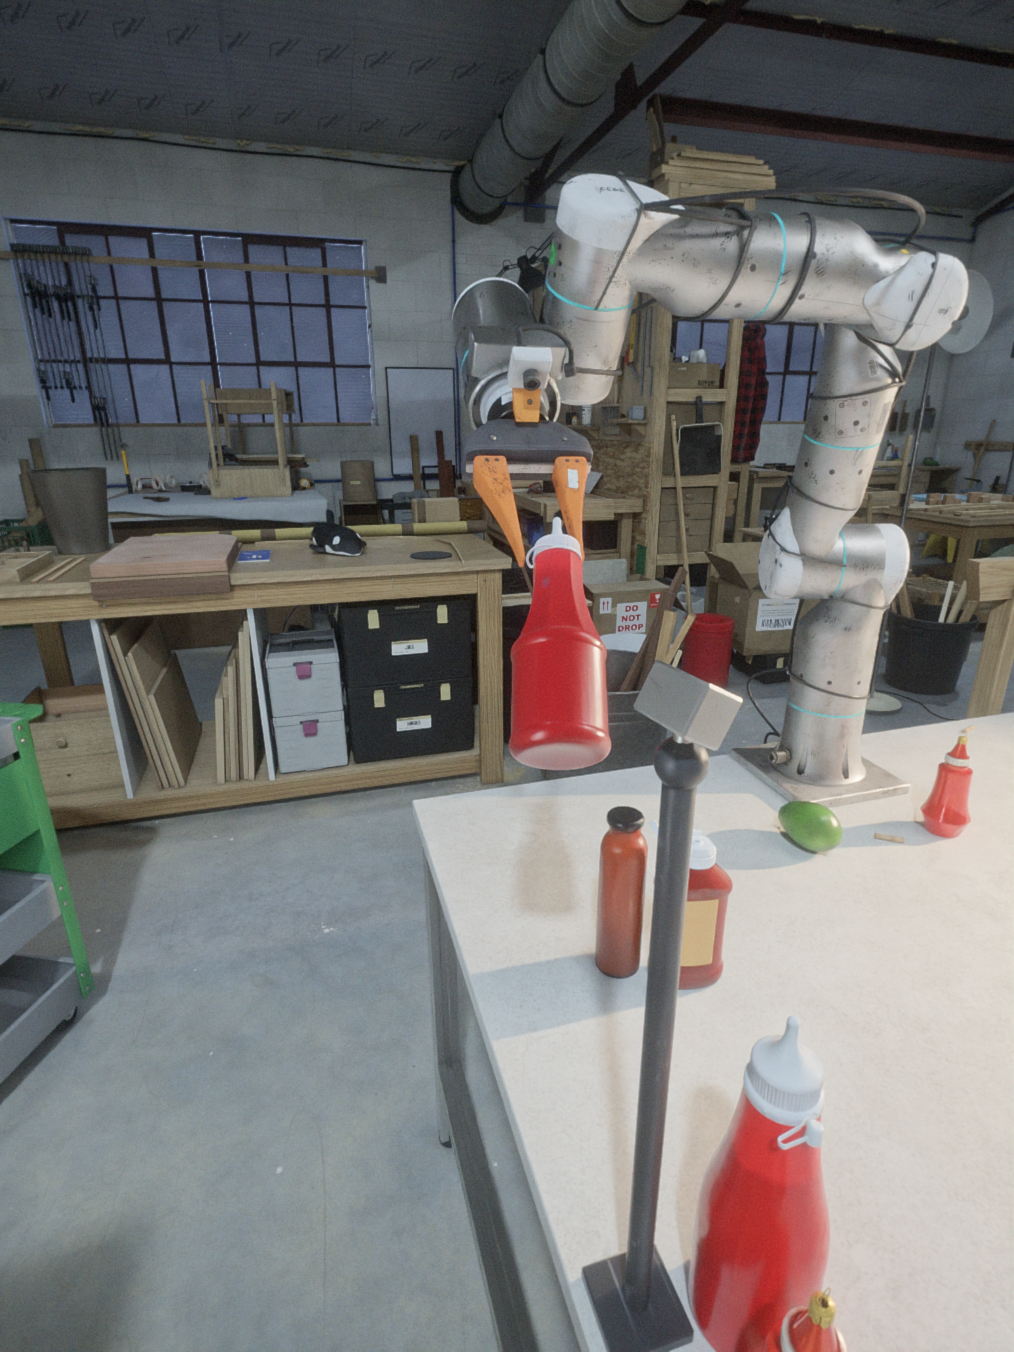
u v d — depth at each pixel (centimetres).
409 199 572.1
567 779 125.5
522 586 377.6
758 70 505.9
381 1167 136.4
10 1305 115.2
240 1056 160.4
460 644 266.6
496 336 70.0
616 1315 49.1
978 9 470.2
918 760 132.0
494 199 545.6
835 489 101.2
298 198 551.3
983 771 127.8
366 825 252.5
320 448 613.4
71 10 415.4
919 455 785.6
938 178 653.1
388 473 635.7
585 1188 58.4
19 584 212.0
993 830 109.3
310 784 264.0
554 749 51.9
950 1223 55.8
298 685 253.9
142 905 210.9
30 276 517.8
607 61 338.5
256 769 267.6
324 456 616.3
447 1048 132.7
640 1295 48.6
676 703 33.6
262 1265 120.6
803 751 120.6
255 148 533.8
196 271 556.2
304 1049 162.2
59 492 249.4
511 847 105.4
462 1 431.6
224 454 507.9
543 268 581.1
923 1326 49.4
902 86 533.5
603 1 308.4
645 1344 47.5
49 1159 138.1
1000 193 685.4
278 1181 133.9
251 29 438.0
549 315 75.1
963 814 105.5
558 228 71.6
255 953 191.6
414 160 562.0
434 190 574.9
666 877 37.4
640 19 303.9
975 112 569.1
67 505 252.0
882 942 85.9
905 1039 72.4
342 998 176.5
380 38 452.6
